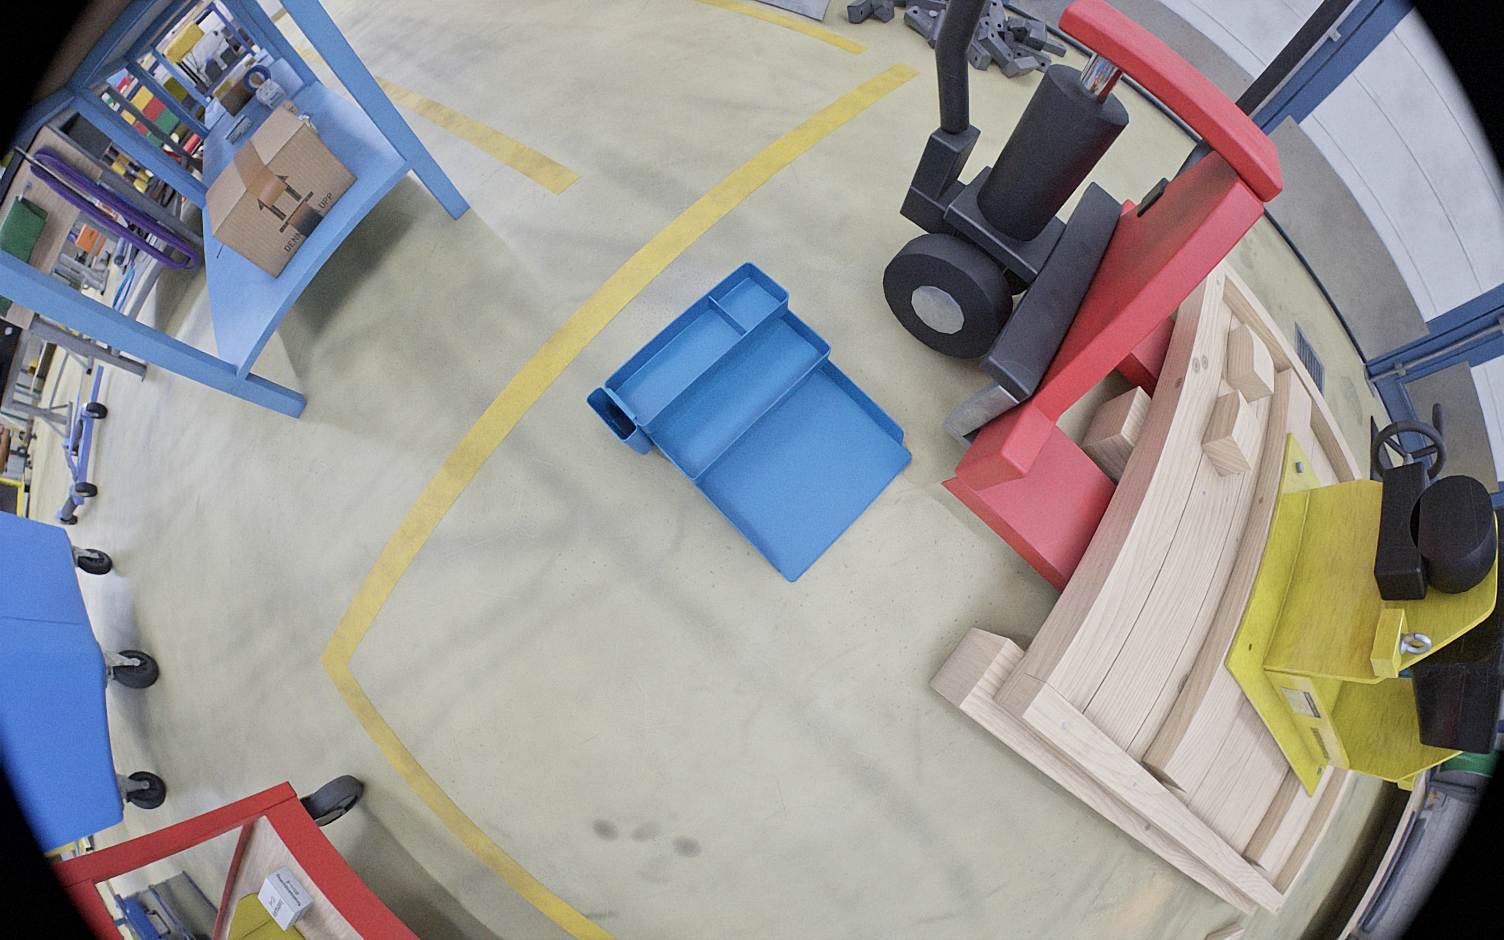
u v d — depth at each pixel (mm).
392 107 422
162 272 804
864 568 558
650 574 561
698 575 560
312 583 556
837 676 531
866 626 543
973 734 508
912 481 579
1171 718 376
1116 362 314
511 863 468
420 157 530
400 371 628
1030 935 414
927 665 530
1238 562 414
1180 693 389
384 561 564
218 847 389
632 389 523
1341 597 251
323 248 486
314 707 510
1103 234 420
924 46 793
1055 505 484
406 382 623
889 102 733
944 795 490
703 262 649
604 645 543
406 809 480
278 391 551
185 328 707
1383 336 491
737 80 750
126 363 598
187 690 490
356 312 659
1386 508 188
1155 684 397
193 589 545
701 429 548
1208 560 425
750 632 545
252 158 358
